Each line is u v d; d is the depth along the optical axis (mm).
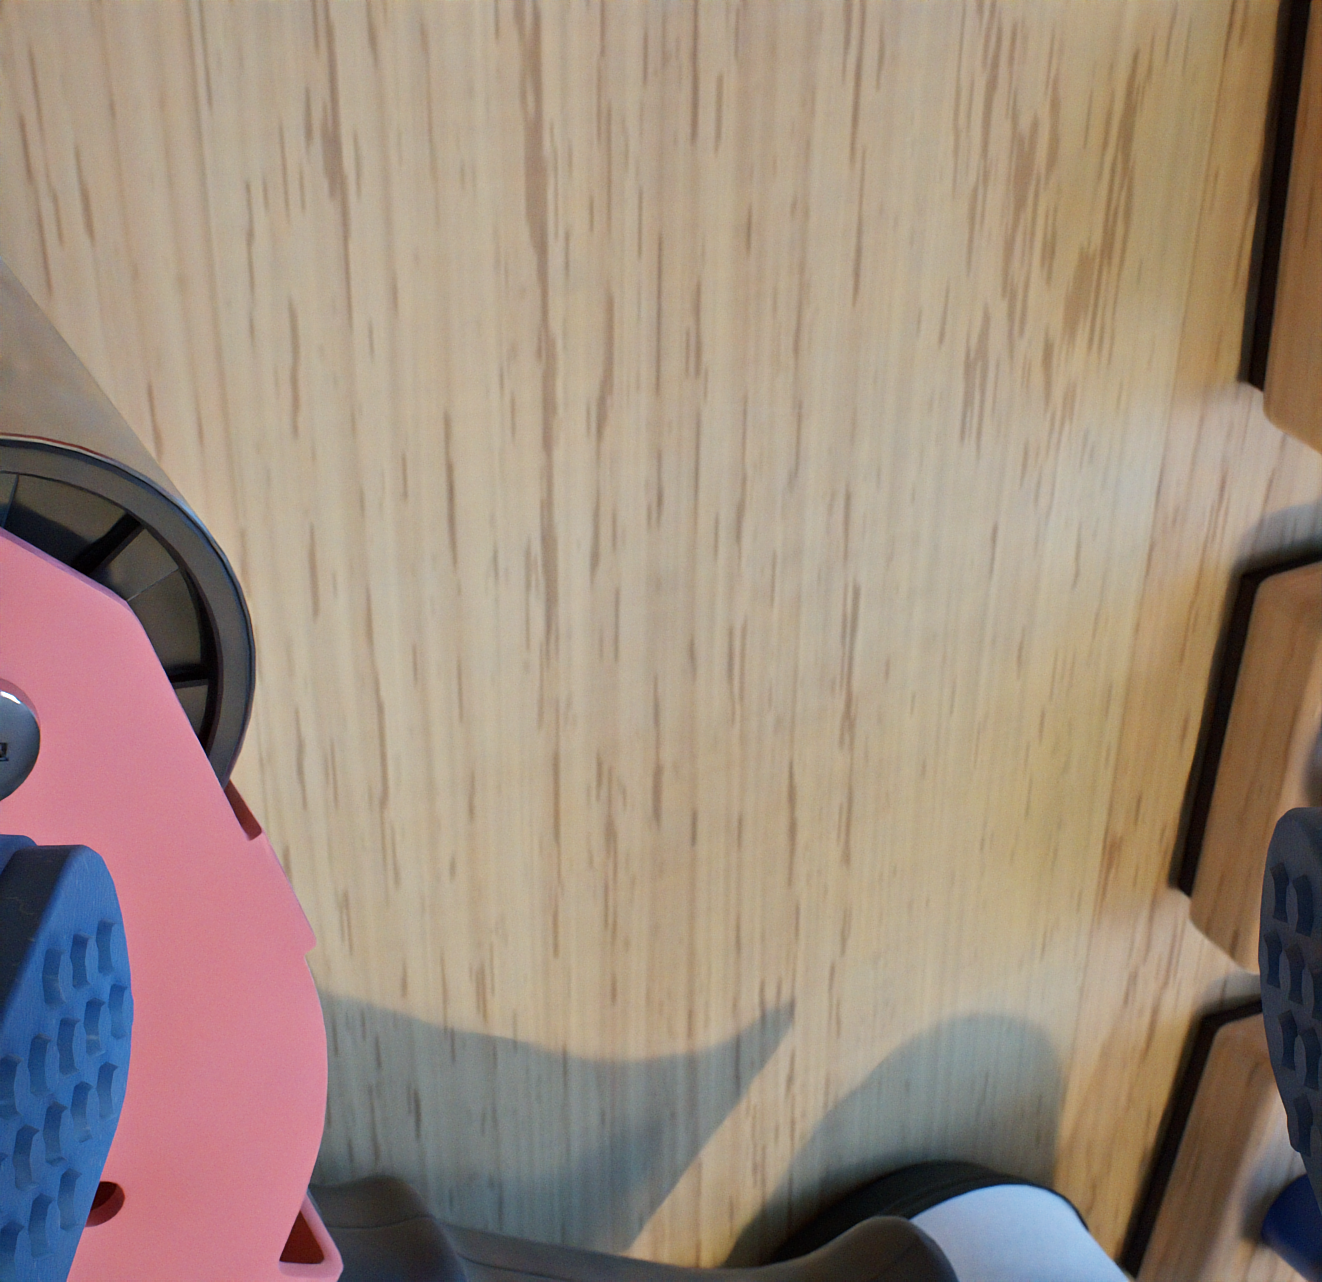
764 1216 331
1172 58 262
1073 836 324
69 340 210
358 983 268
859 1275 288
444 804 261
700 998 300
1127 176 267
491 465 241
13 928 112
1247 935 327
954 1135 345
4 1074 105
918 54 243
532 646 256
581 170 229
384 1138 283
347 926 262
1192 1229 369
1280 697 309
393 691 249
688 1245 325
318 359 224
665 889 286
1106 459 289
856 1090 327
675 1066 304
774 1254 336
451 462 238
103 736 158
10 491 150
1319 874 113
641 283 239
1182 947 352
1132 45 258
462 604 248
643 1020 296
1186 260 279
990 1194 333
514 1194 300
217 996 174
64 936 116
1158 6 257
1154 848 335
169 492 154
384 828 258
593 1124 301
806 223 247
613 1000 292
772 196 243
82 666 155
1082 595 300
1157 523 300
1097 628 304
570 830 273
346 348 225
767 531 266
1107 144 263
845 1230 330
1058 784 316
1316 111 265
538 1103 294
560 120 225
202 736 166
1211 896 332
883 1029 323
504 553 248
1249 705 315
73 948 117
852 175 247
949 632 290
